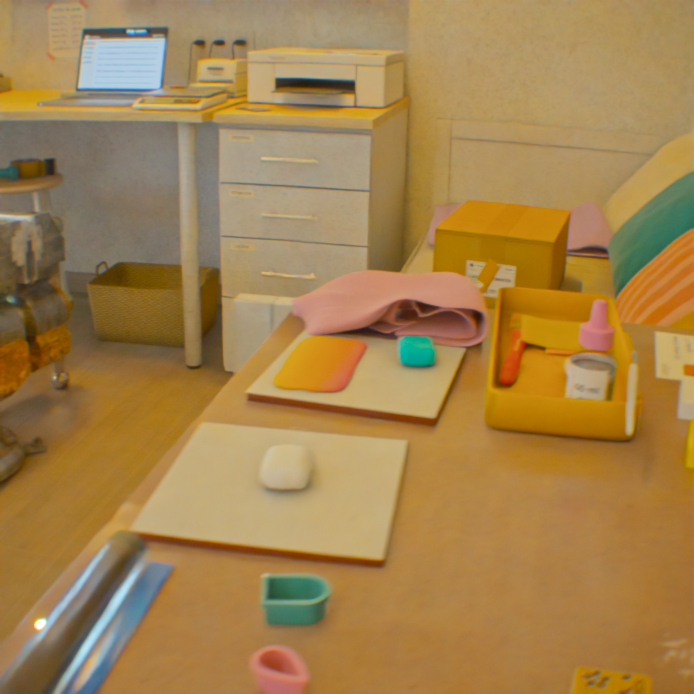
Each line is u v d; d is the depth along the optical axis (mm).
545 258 1772
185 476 589
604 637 450
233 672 424
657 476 612
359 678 423
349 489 579
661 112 2713
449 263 1845
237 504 558
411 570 508
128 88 2723
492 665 432
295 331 868
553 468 622
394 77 2614
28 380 2604
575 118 2784
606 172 2780
